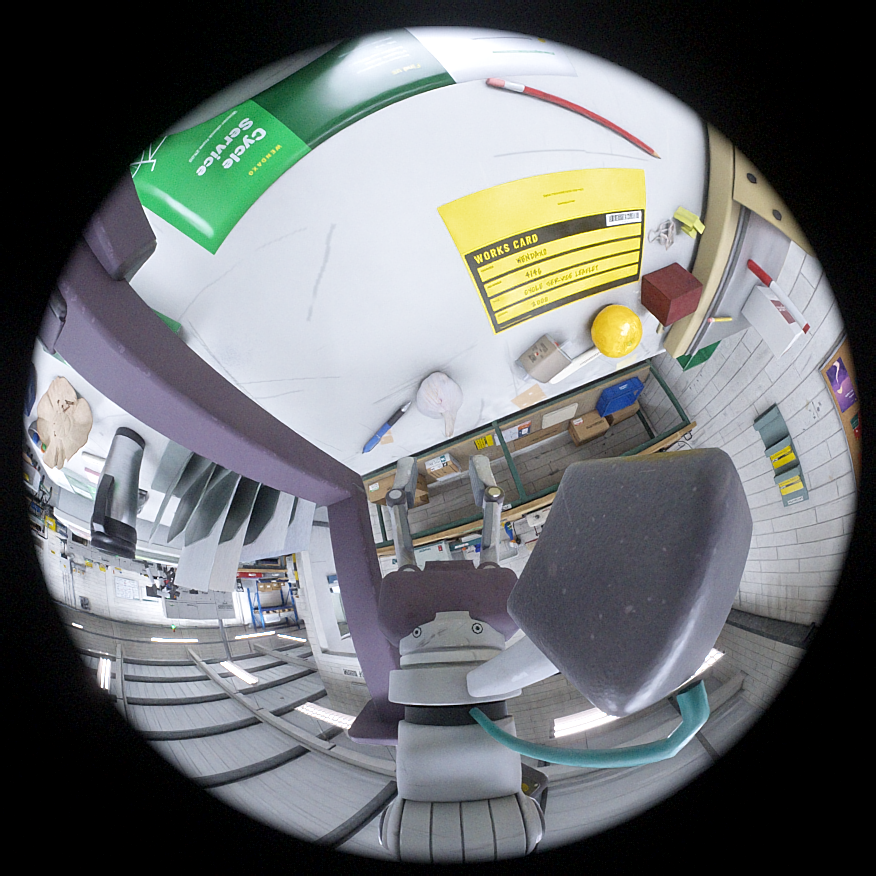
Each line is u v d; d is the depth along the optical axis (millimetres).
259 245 96
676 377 1330
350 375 240
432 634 62
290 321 162
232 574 218
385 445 393
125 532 99
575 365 306
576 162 74
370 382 259
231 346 154
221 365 164
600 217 119
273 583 6846
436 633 62
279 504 333
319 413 278
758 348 426
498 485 2355
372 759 960
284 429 99
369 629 110
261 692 2357
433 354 247
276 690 2649
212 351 146
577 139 53
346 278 148
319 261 127
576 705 1184
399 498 132
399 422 345
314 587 2925
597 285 192
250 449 74
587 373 347
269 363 189
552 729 811
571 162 75
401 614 70
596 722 674
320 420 290
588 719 752
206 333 129
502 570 85
